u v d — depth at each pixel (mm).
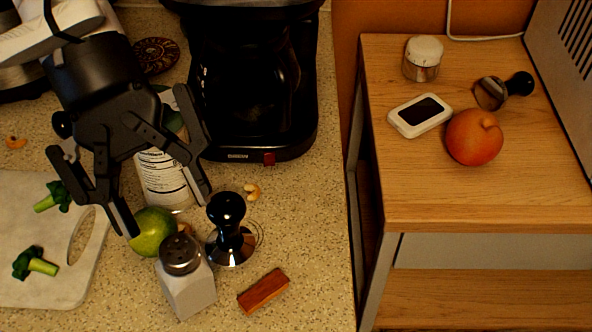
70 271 594
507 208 749
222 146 686
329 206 675
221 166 713
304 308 583
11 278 586
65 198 643
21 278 576
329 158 728
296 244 637
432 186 771
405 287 1047
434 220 732
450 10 961
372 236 1123
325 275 611
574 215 744
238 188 689
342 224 657
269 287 580
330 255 628
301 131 706
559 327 1008
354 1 975
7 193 662
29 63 734
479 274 1071
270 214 664
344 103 1160
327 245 637
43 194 663
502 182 780
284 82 597
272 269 614
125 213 483
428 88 912
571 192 771
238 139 693
